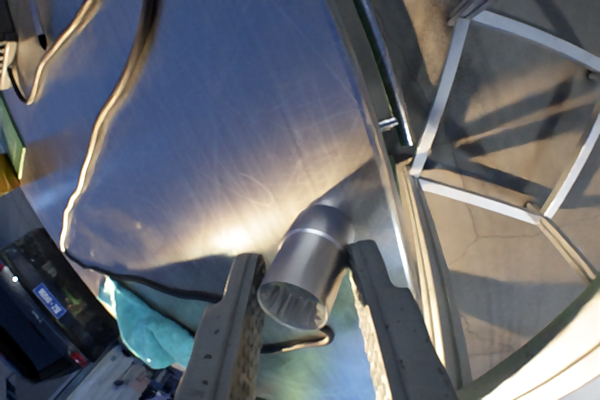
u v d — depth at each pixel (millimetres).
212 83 92
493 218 841
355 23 703
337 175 93
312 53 74
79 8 88
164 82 99
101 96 118
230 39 81
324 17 67
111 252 221
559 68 518
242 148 103
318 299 65
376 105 815
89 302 2243
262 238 125
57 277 2060
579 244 722
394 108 153
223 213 127
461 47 532
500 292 978
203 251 152
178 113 105
